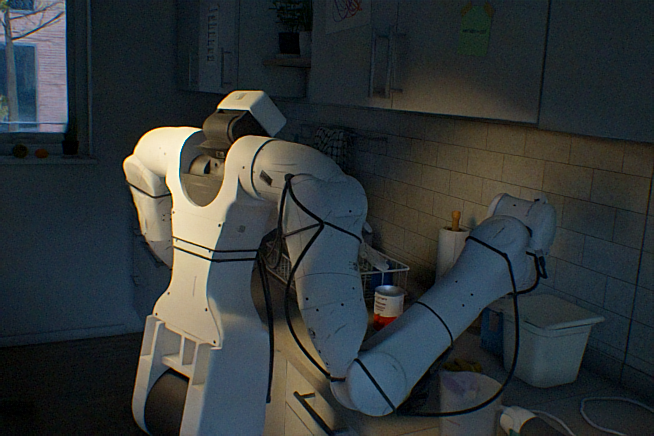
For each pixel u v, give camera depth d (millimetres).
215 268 1054
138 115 3623
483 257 962
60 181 3514
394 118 2165
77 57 3609
